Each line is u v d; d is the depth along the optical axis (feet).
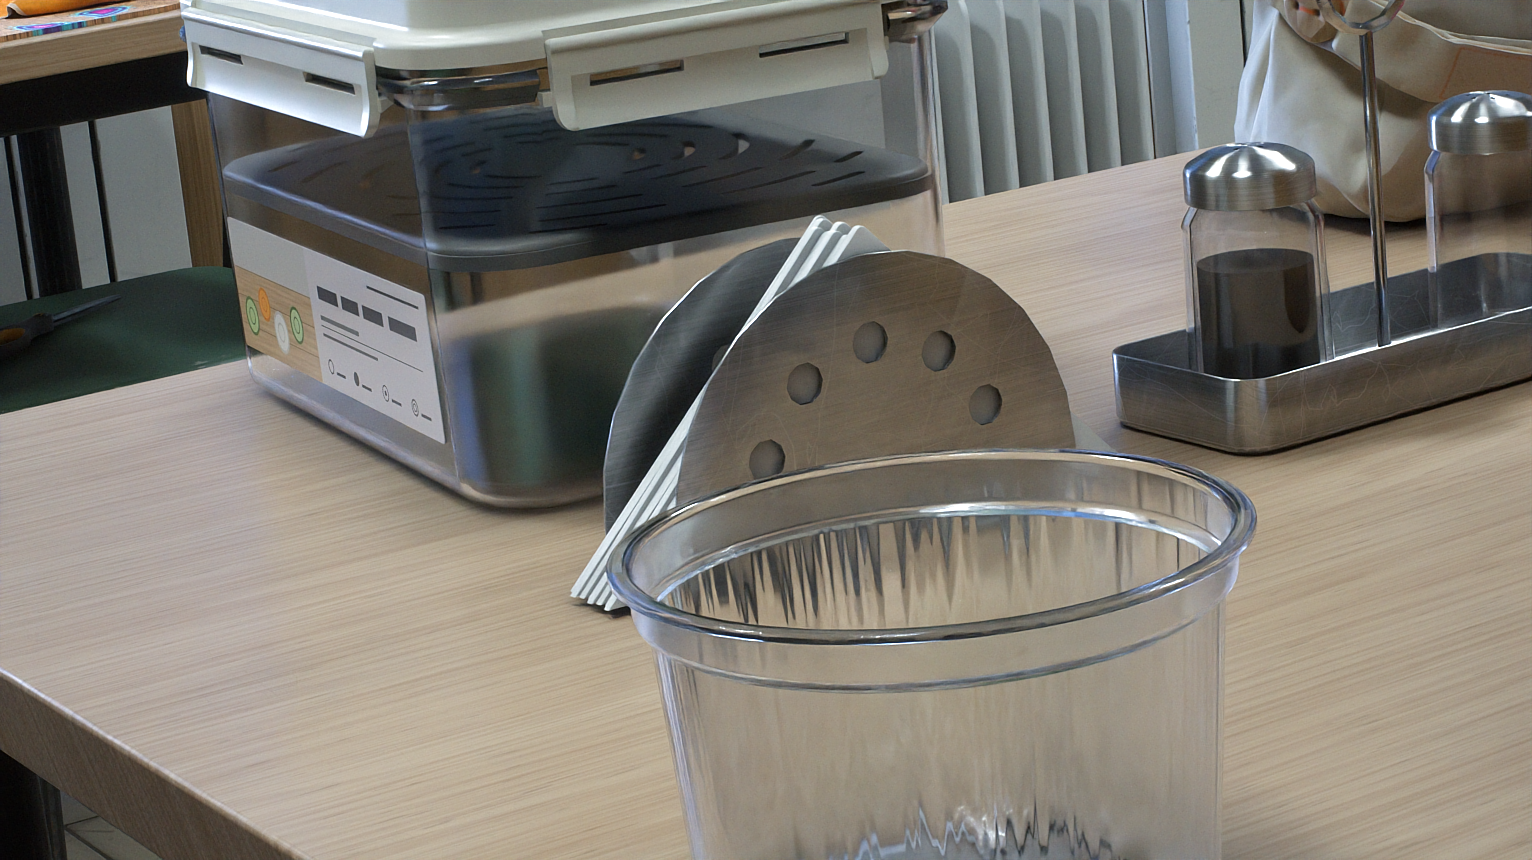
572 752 2.465
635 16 3.010
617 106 3.005
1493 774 2.237
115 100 7.473
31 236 9.495
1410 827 2.163
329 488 3.266
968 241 4.112
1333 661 2.492
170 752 2.548
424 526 3.100
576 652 2.694
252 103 3.360
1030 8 10.278
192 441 3.507
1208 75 12.004
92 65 7.274
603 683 2.612
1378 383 3.107
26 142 9.398
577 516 3.083
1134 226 4.106
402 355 3.188
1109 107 10.490
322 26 3.171
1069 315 3.675
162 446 3.499
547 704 2.576
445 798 2.396
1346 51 3.868
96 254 9.882
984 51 10.302
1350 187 3.895
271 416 3.581
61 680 2.749
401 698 2.623
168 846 2.532
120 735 2.598
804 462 2.836
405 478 3.275
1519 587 2.614
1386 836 2.152
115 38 7.292
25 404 7.872
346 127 3.117
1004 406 2.939
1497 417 3.103
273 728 2.581
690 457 2.776
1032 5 10.268
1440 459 2.986
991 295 2.912
